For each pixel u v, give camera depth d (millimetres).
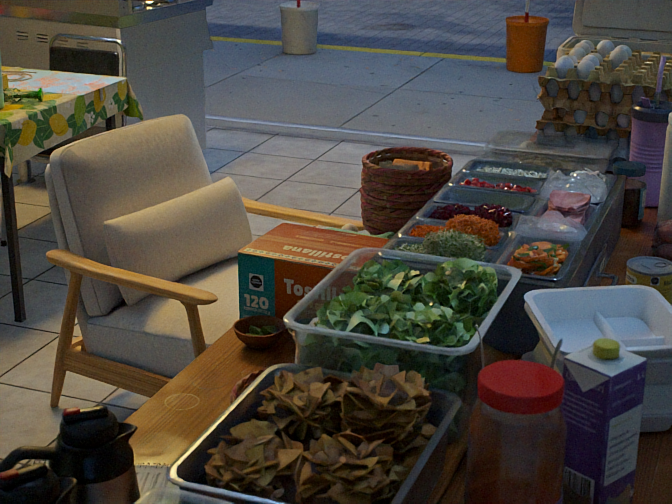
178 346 3276
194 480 1358
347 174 6029
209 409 2004
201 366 2159
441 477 1490
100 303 3462
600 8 3095
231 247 3699
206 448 1380
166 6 5422
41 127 4150
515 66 8391
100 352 3484
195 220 3575
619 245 2290
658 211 2326
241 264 2300
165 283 3187
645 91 2600
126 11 5179
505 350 1828
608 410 1341
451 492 1457
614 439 1363
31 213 5427
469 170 2315
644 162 2480
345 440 1323
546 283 1770
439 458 1454
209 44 5764
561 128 2700
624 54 2734
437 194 2169
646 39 3060
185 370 2143
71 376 3868
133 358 3404
